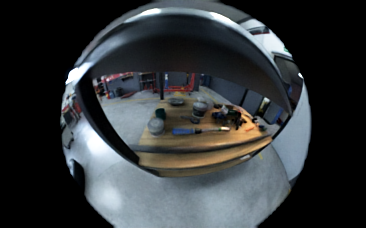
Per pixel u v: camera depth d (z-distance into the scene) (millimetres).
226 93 2625
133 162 178
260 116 1902
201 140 326
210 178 516
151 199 316
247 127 438
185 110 541
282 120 1381
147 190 373
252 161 598
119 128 887
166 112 499
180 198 365
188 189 435
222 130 369
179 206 304
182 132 330
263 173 413
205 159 249
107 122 92
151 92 2597
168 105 593
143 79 2286
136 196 295
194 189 436
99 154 437
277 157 503
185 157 253
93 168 254
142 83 2489
